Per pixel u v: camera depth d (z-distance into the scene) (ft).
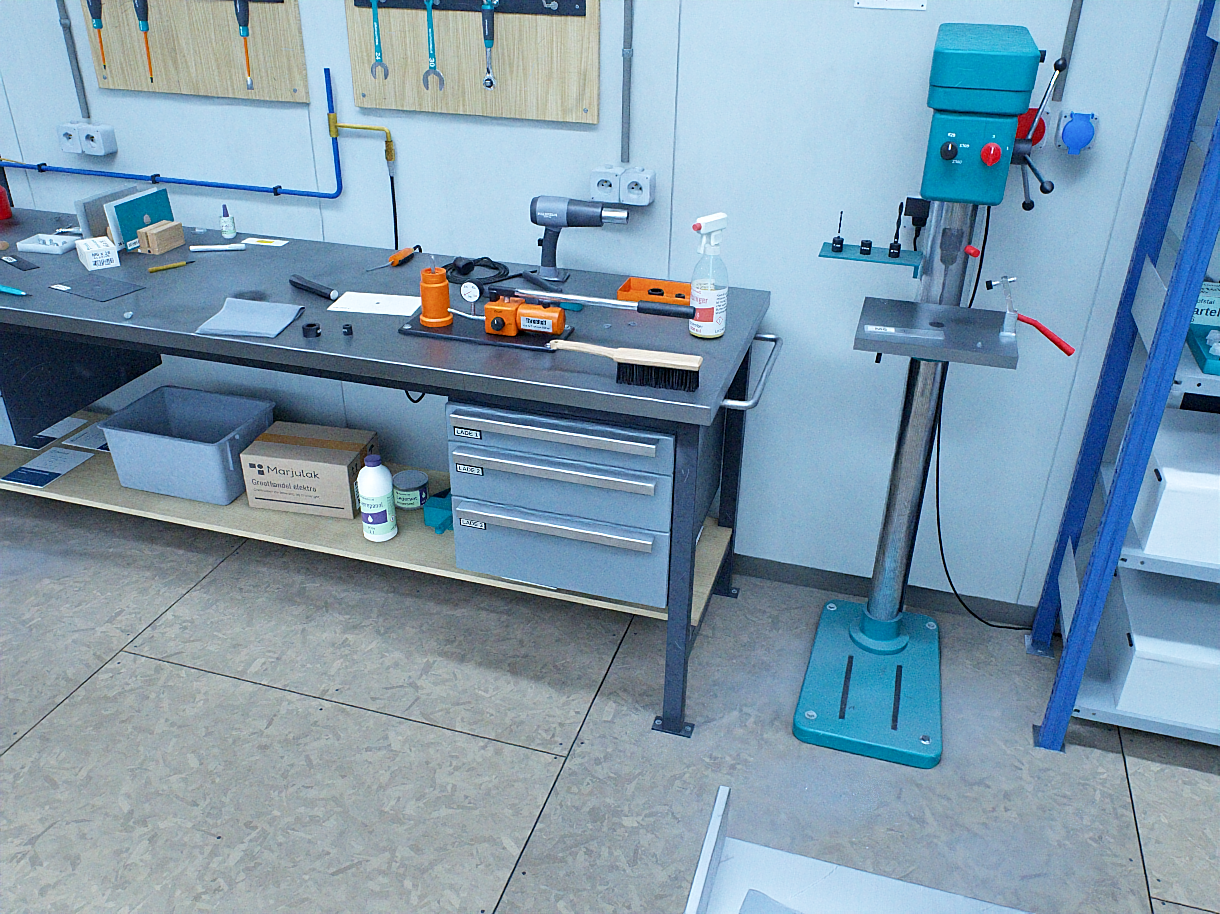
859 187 7.792
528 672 8.463
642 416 6.681
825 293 8.248
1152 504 6.849
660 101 7.940
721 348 7.135
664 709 7.759
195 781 7.370
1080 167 7.280
